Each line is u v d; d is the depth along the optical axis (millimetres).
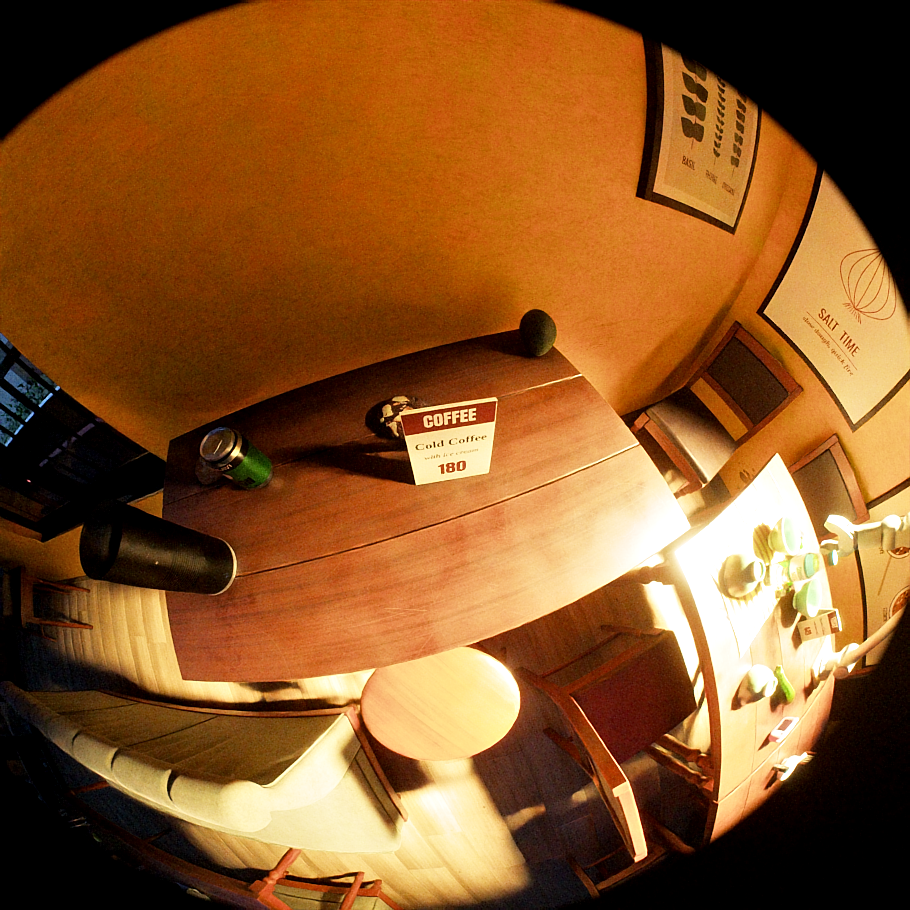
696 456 756
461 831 383
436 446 336
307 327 450
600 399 430
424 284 434
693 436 796
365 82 101
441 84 109
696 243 353
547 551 328
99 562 210
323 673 282
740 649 227
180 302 318
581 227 352
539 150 210
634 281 487
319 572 353
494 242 377
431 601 319
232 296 349
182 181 162
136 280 251
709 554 367
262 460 400
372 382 508
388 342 534
